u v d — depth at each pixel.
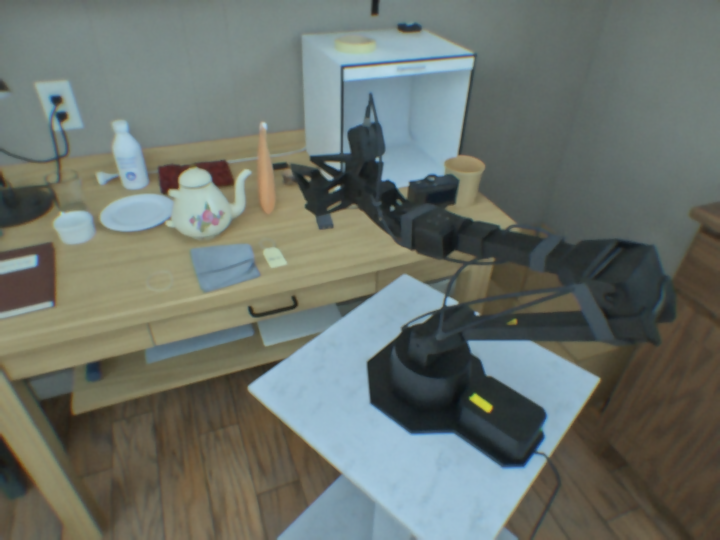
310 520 1.361
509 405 0.748
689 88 1.429
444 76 1.314
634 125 1.618
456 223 0.638
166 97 1.281
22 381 1.005
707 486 1.160
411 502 0.682
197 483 1.450
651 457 1.297
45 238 1.091
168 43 1.212
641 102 1.578
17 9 1.071
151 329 0.998
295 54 1.338
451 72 1.280
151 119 1.299
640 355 1.250
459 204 1.234
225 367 1.371
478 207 1.243
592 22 1.627
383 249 1.088
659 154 1.557
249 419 1.628
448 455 0.740
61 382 1.661
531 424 0.722
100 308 0.917
